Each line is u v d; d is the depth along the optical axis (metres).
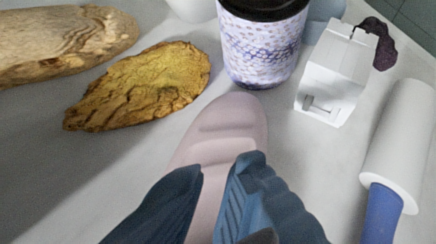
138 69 0.245
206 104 0.248
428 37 0.690
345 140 0.260
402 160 0.215
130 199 0.206
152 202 0.139
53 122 0.228
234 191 0.147
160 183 0.141
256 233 0.056
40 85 0.241
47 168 0.214
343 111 0.224
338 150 0.252
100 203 0.205
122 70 0.242
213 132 0.207
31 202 0.207
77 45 0.244
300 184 0.227
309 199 0.222
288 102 0.270
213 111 0.220
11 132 0.225
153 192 0.139
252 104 0.234
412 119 0.242
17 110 0.232
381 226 0.197
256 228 0.127
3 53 0.234
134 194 0.207
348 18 0.374
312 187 0.228
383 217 0.200
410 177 0.209
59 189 0.209
